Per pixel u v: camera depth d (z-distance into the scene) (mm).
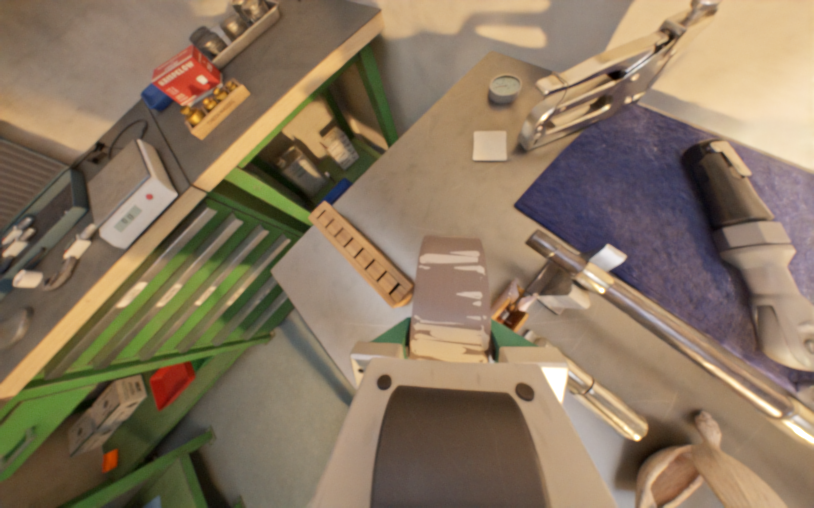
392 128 842
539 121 236
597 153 259
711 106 258
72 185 520
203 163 447
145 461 1133
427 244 149
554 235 245
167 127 540
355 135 1424
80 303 415
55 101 536
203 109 476
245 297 839
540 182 264
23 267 475
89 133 614
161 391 1077
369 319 264
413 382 73
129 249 423
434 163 312
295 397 1107
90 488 977
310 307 286
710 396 173
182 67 472
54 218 522
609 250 168
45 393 498
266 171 1073
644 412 180
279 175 1142
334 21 511
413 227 289
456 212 282
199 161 453
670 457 152
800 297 151
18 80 480
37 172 528
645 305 152
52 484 910
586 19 282
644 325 153
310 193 1232
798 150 230
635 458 172
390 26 540
